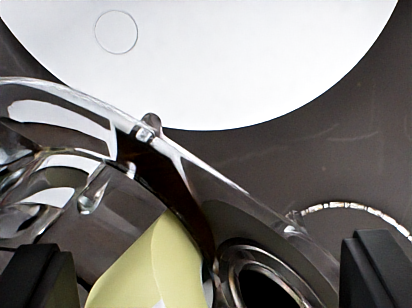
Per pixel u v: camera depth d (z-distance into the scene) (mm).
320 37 297
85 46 287
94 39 287
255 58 294
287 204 315
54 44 285
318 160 316
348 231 319
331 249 318
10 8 283
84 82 287
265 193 314
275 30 295
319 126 316
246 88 294
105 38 287
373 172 319
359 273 97
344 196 318
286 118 314
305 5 296
